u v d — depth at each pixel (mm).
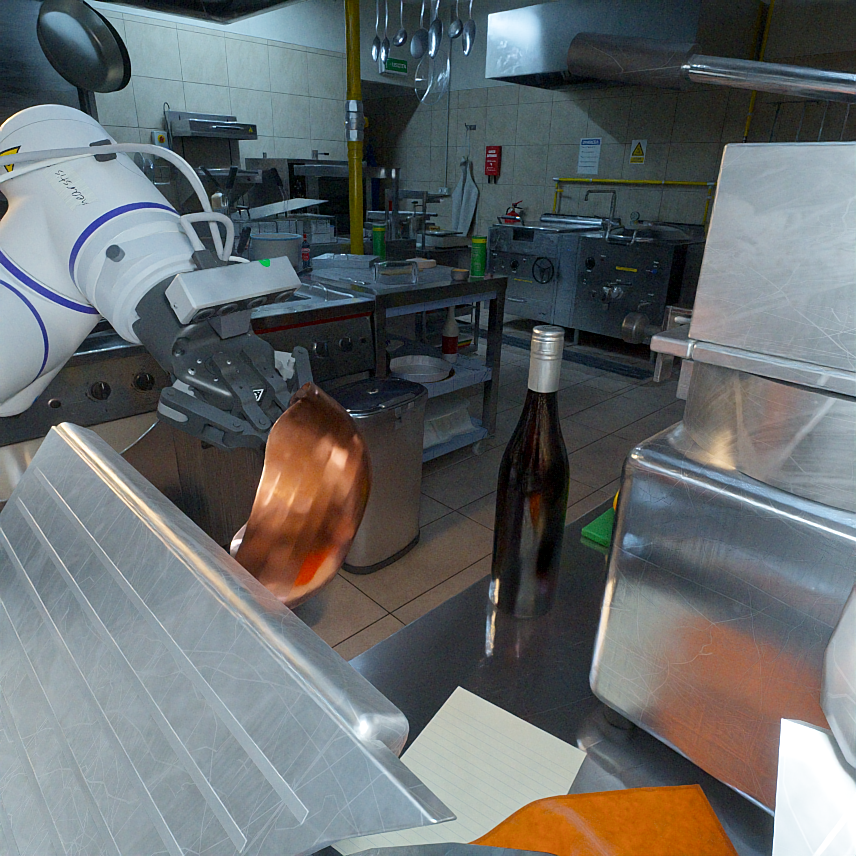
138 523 217
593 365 4674
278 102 5610
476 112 6352
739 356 382
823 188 335
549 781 485
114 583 211
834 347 350
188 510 2029
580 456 3118
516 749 511
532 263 5240
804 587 374
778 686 402
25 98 4019
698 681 445
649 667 474
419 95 6854
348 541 342
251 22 5249
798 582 376
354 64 2998
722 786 485
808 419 360
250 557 305
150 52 4781
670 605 446
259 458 2166
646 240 4559
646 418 3637
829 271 342
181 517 226
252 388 448
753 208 362
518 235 5336
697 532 416
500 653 614
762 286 369
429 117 6828
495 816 457
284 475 308
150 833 158
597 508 888
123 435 1752
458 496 2700
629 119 5226
